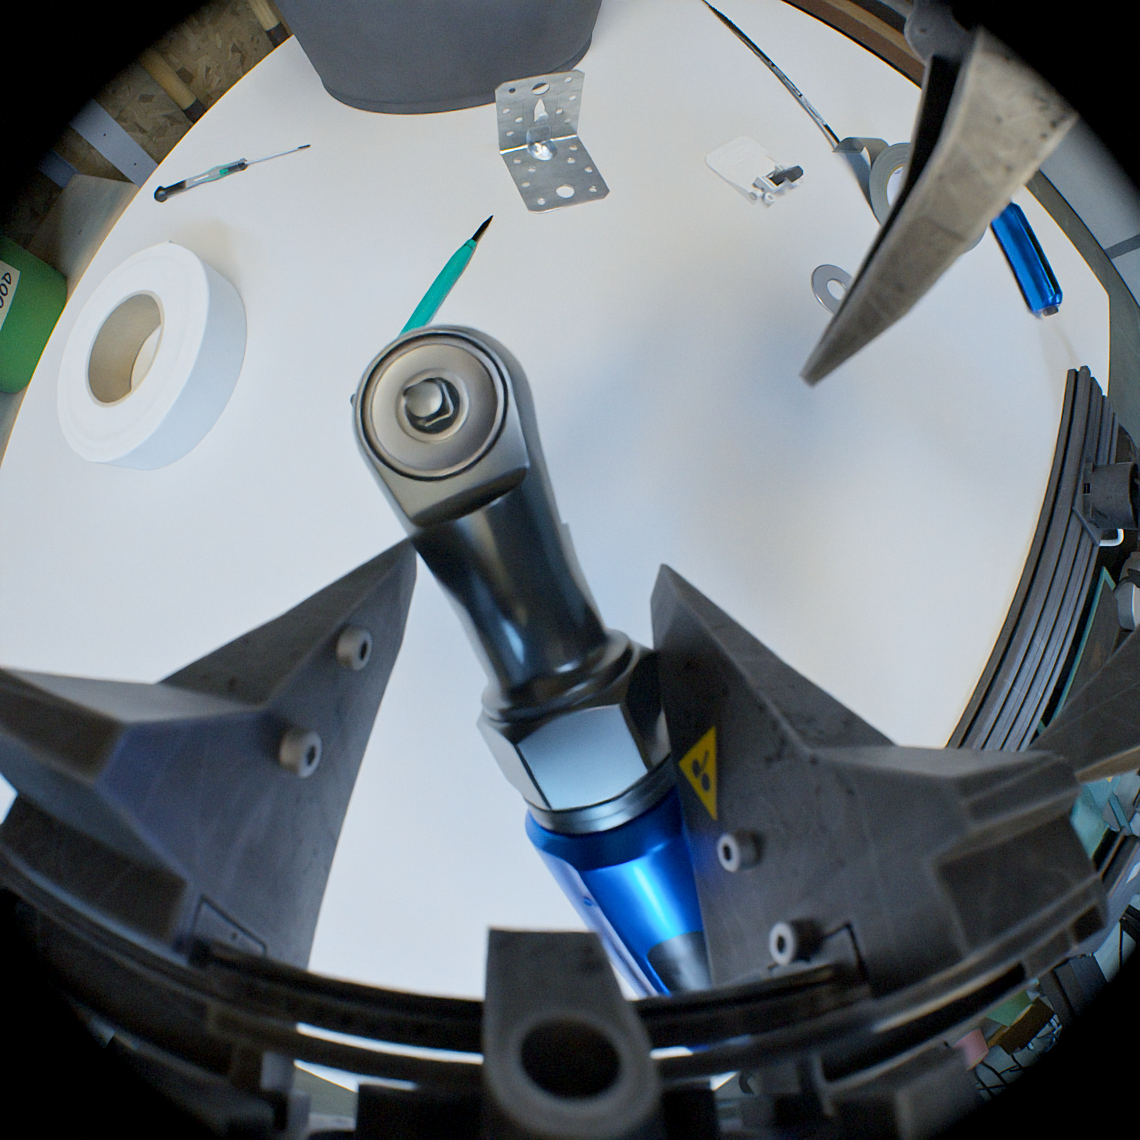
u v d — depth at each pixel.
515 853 0.312
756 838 0.062
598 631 0.093
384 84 0.232
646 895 0.085
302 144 0.266
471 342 0.082
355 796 0.300
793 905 0.052
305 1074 1.063
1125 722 0.050
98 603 0.274
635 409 0.302
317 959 0.304
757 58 0.291
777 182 0.286
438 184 0.281
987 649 0.339
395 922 0.308
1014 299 0.327
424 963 0.312
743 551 0.313
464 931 0.312
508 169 0.283
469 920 0.312
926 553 0.326
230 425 0.279
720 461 0.308
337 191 0.274
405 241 0.282
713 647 0.078
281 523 0.287
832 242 0.307
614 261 0.295
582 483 0.302
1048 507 0.329
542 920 0.317
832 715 0.062
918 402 0.320
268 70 0.251
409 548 0.093
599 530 0.304
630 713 0.085
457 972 0.314
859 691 0.327
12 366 0.344
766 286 0.304
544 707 0.085
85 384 0.215
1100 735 0.054
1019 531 0.336
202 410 0.255
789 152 0.300
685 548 0.309
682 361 0.303
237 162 0.255
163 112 0.474
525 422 0.085
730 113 0.294
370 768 0.300
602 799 0.087
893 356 0.316
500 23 0.190
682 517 0.308
